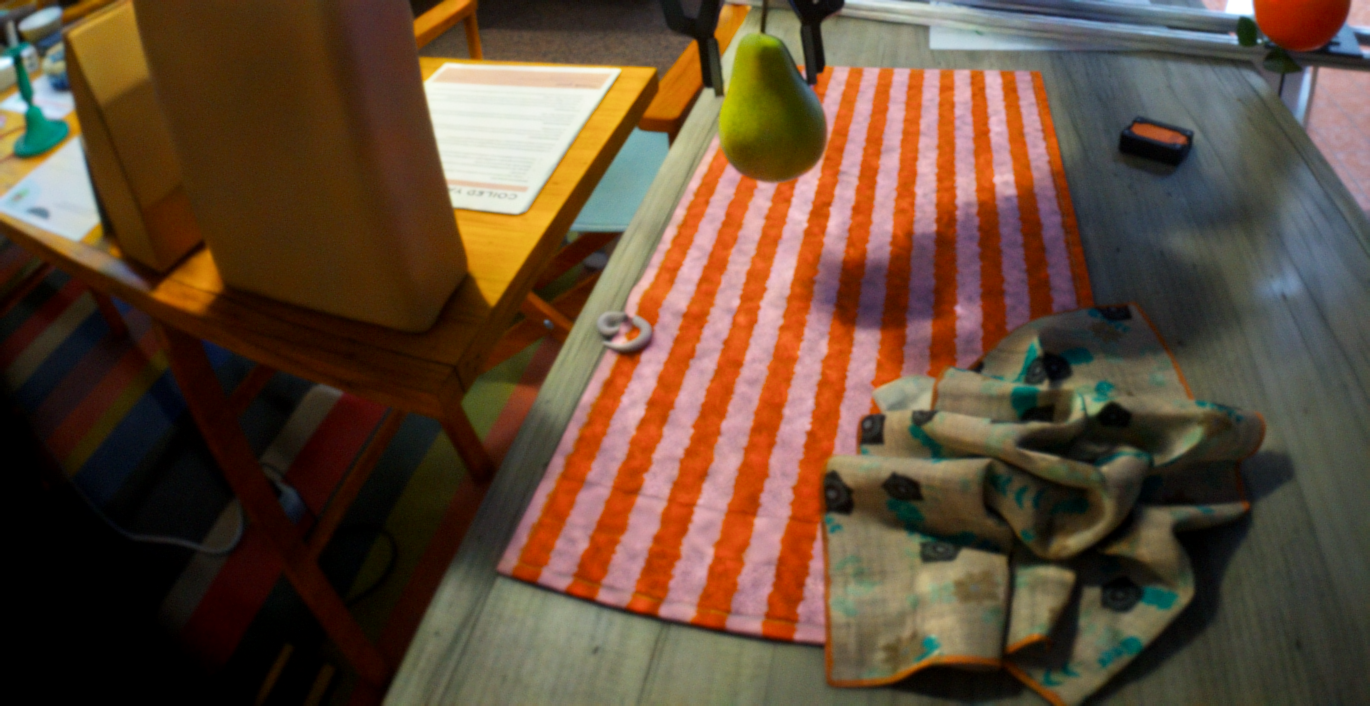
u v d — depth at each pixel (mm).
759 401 467
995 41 1002
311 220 455
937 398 423
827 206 674
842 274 589
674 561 350
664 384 479
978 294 560
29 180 573
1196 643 280
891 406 458
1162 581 313
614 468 410
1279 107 804
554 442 429
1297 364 457
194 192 461
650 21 3231
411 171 486
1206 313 522
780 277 586
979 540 357
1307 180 667
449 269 521
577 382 481
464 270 540
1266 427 411
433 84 854
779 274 589
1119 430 413
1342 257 556
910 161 739
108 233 524
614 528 368
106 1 1592
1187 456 370
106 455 940
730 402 466
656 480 403
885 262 601
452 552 1002
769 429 445
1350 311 495
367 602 863
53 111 733
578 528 365
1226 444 372
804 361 502
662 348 511
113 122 455
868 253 612
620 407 457
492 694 257
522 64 912
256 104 429
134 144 474
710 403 465
